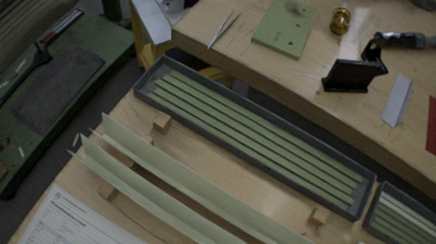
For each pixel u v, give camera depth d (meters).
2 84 1.348
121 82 1.517
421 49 0.593
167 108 0.510
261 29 0.561
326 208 0.475
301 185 0.464
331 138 0.617
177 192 0.462
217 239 0.419
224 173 0.480
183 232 0.396
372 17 0.635
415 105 0.526
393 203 0.480
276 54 0.548
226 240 0.406
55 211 0.441
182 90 0.555
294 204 0.464
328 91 0.517
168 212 0.445
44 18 0.962
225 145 0.498
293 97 0.523
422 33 0.579
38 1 0.894
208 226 0.405
